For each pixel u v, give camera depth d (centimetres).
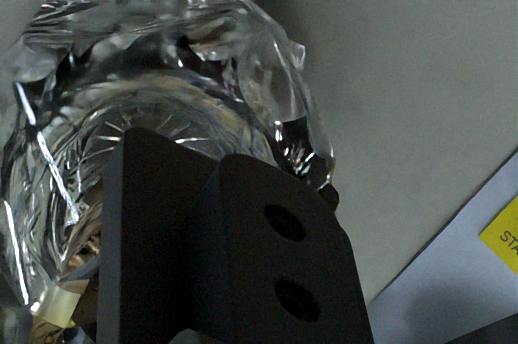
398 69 25.7
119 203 12.3
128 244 11.7
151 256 11.7
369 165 26.3
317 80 25.7
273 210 12.5
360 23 25.4
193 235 12.3
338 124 26.0
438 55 25.7
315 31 25.4
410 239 26.8
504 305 27.3
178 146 13.7
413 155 26.3
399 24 25.5
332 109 25.9
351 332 11.4
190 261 12.0
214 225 11.8
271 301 11.0
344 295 11.9
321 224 12.7
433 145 26.2
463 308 27.0
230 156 12.7
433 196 26.6
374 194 26.4
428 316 26.7
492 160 26.4
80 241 15.8
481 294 27.2
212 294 11.1
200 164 13.7
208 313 11.0
